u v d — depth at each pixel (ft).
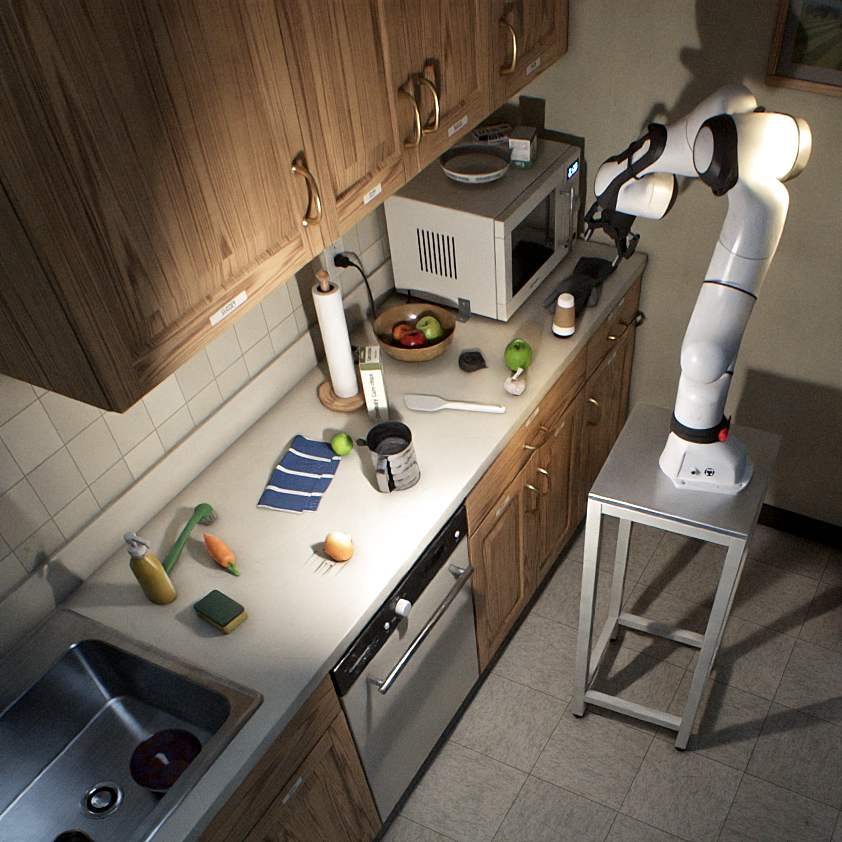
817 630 9.611
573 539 10.476
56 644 5.686
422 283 7.926
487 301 7.753
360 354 6.664
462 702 8.618
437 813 8.291
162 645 5.686
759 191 4.799
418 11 5.536
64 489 5.631
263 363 6.945
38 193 3.705
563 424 8.279
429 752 8.263
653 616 9.745
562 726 8.874
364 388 6.785
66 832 5.190
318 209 5.169
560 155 7.815
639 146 5.491
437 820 8.246
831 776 8.509
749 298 5.267
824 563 10.218
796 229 7.824
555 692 9.128
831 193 7.471
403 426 6.363
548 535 9.189
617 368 9.237
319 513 6.424
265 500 6.469
